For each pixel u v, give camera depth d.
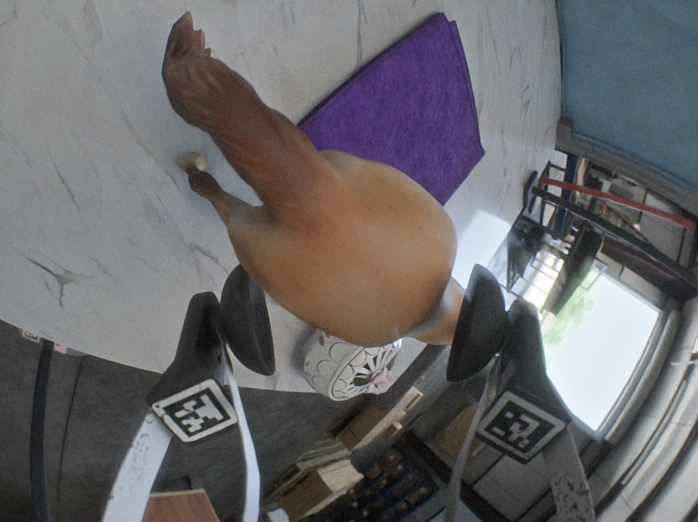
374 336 0.069
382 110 0.171
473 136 0.254
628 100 0.292
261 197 0.051
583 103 0.393
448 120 0.217
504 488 4.667
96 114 0.079
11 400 0.460
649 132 0.297
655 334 3.889
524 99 0.314
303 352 0.263
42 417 0.296
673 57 0.145
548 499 3.873
